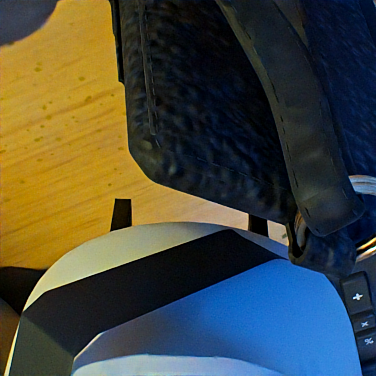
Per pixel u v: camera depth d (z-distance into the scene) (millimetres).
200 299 144
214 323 140
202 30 149
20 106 266
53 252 318
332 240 133
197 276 142
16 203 296
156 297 132
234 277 150
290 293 152
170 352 134
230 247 155
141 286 134
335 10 186
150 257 144
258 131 138
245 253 154
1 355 268
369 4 205
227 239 158
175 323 139
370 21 199
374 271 335
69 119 272
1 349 272
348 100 162
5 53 251
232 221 318
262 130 139
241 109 139
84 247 165
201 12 153
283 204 135
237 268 148
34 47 250
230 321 141
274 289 151
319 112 127
